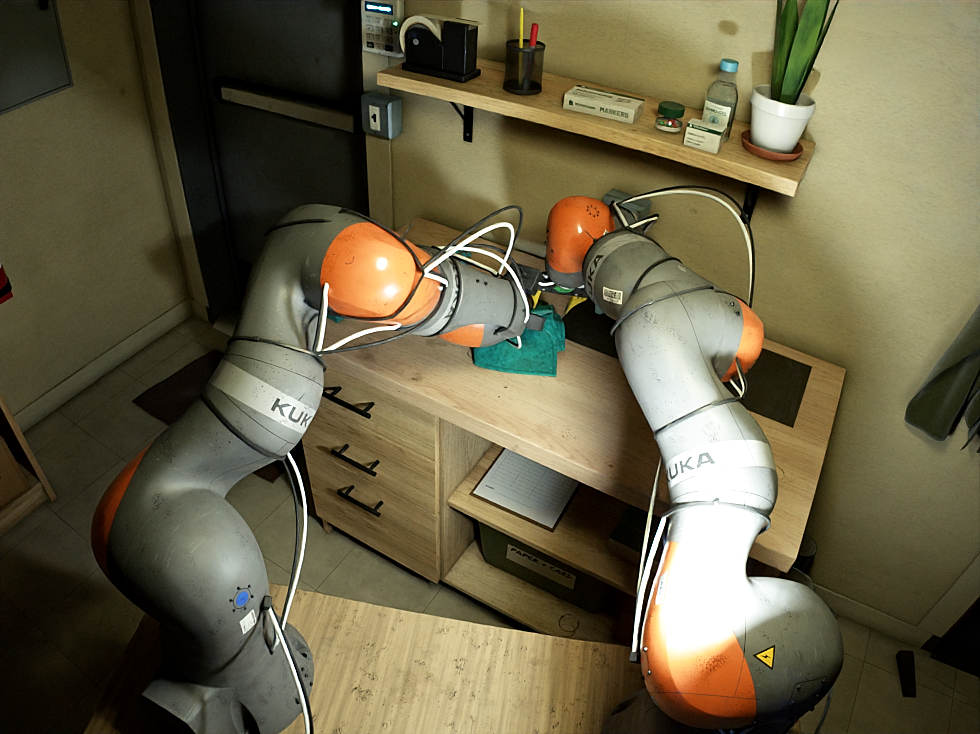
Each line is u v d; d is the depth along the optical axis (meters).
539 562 1.801
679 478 0.823
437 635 1.136
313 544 2.109
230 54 2.254
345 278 0.819
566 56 1.499
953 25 1.064
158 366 2.701
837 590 1.930
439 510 1.717
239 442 0.795
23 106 1.945
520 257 1.820
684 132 1.297
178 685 0.882
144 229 2.579
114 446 2.357
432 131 1.800
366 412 1.550
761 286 1.560
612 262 1.049
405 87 1.473
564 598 1.862
